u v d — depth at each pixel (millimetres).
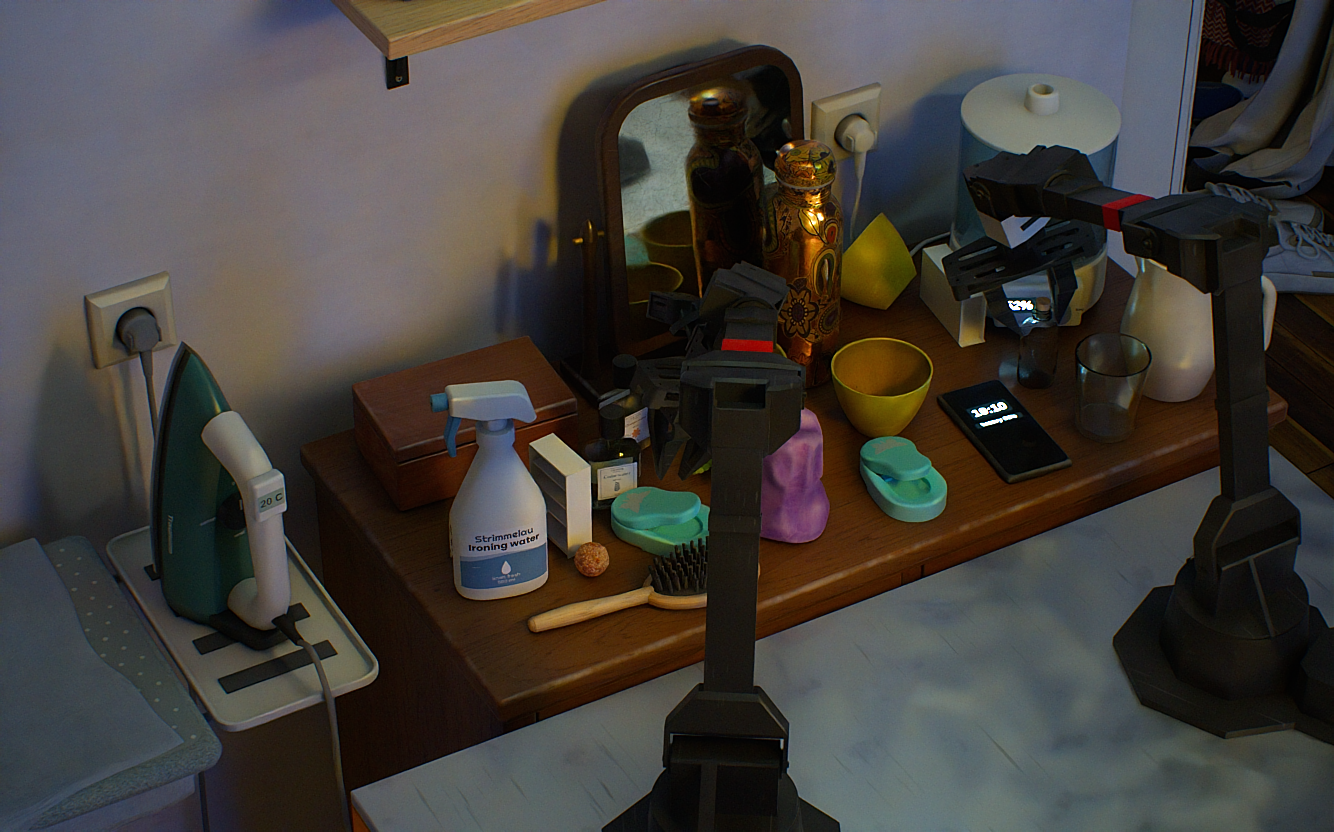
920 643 2671
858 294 3025
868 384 2915
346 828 2658
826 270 2864
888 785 2522
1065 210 2634
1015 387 2952
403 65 2705
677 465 2848
